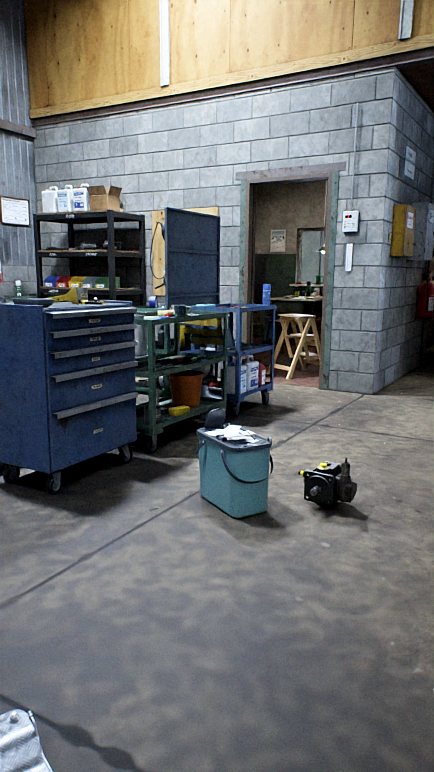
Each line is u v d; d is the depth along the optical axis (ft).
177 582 7.090
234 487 8.811
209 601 6.687
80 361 9.817
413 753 4.639
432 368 23.662
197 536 8.327
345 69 17.193
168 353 14.544
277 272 36.117
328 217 18.080
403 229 17.983
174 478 10.679
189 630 6.148
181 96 20.025
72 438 9.846
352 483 8.914
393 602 6.717
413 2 15.924
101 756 4.576
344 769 4.480
